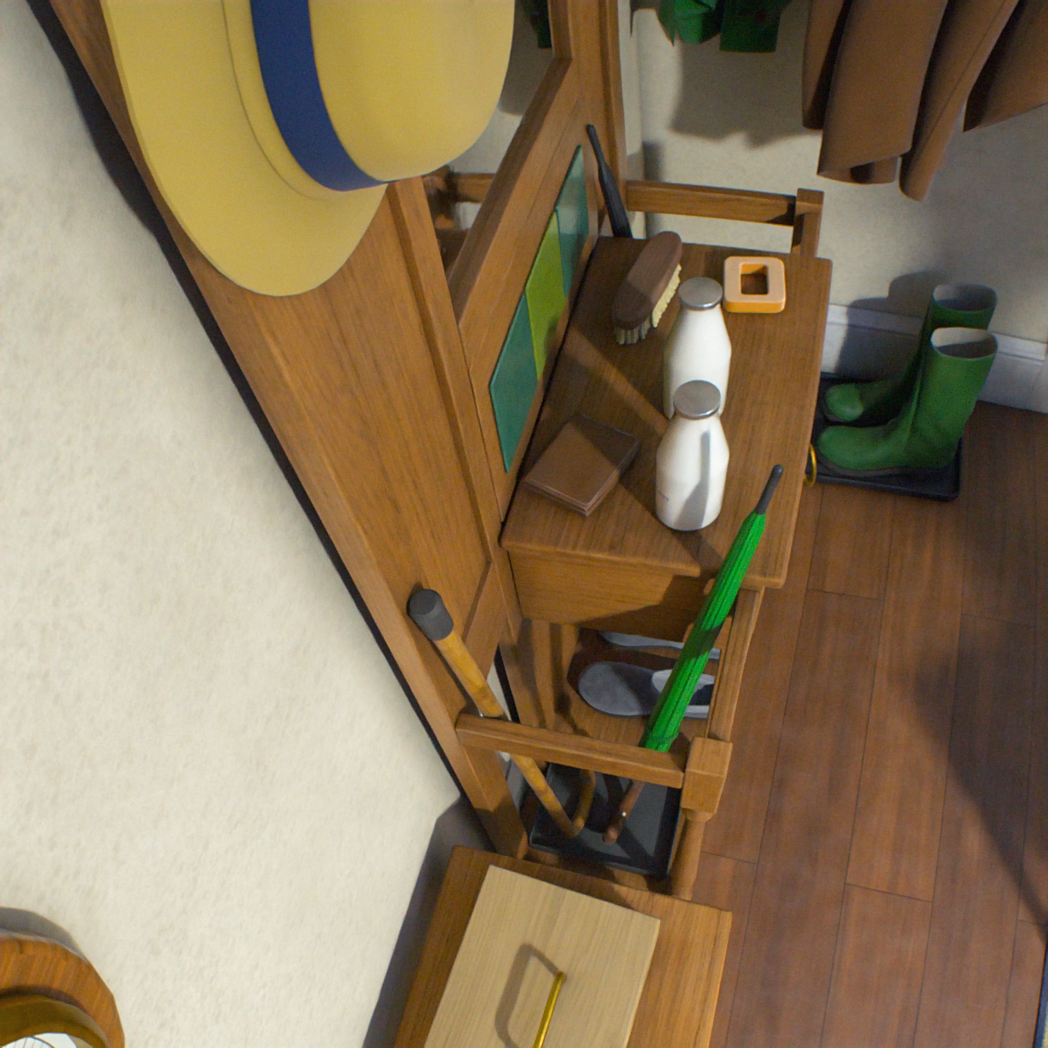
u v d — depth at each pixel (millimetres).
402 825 1022
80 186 376
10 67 328
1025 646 1642
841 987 1468
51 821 461
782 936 1516
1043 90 1021
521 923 1010
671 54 1395
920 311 1742
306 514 658
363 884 936
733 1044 1462
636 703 1566
